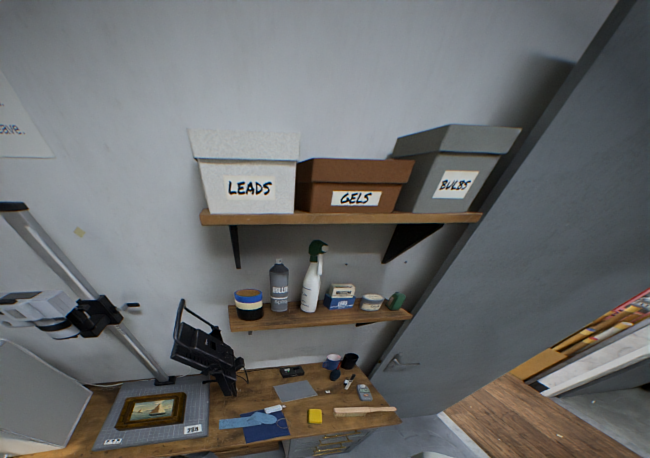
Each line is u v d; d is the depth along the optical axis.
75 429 0.883
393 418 0.940
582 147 0.447
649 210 0.581
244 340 0.995
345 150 0.501
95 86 0.381
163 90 0.395
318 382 1.112
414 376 1.262
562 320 0.966
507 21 0.389
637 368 1.729
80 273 0.590
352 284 0.822
